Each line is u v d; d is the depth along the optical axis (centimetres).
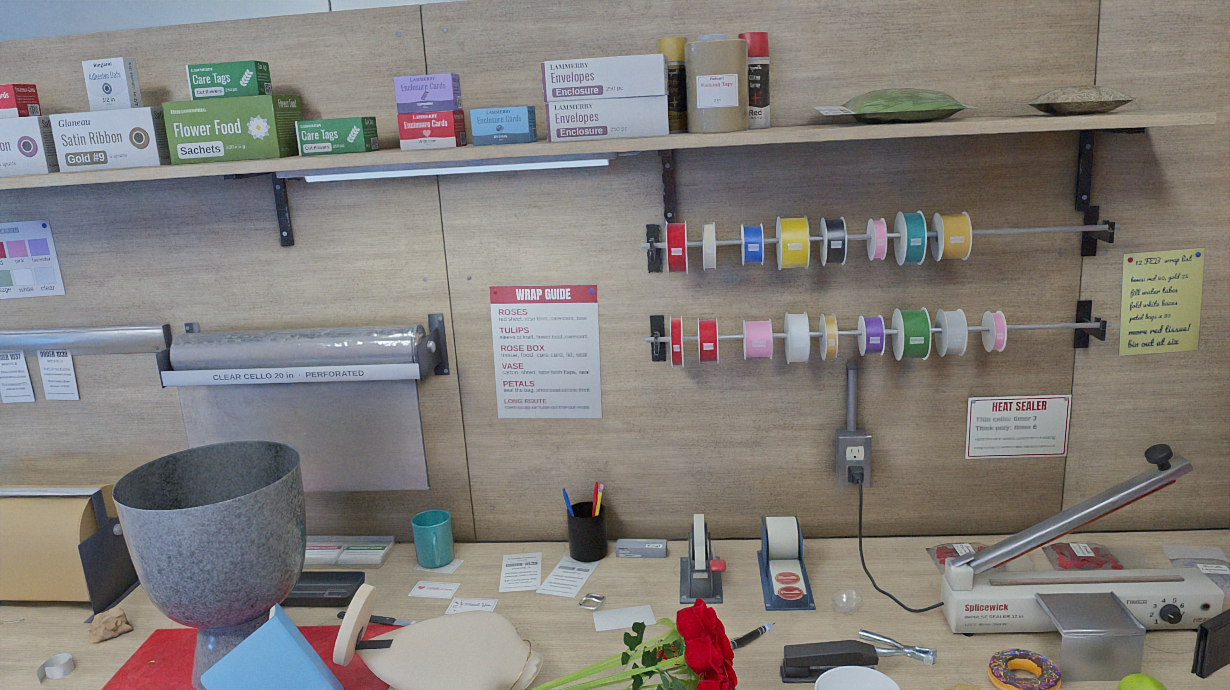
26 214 180.0
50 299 184.6
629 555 180.3
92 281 182.7
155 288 181.9
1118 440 173.4
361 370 167.8
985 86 158.3
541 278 174.5
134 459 193.0
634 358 177.3
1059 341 169.3
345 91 168.1
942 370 172.7
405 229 174.2
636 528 187.1
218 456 154.5
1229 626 132.1
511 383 180.7
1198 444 172.2
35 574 168.4
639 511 186.0
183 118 154.3
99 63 158.1
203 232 177.9
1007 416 173.8
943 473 178.2
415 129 151.3
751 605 160.6
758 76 153.1
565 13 161.1
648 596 165.7
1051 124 136.6
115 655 155.1
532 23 162.0
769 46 159.6
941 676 137.3
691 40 160.5
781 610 158.4
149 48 168.9
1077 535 177.8
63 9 171.8
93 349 186.4
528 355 178.8
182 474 151.7
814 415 177.3
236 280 180.0
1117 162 159.7
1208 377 168.6
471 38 163.6
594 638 153.3
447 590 171.6
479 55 164.3
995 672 133.1
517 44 163.2
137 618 167.0
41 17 172.6
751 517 184.2
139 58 169.6
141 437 191.4
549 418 182.2
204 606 133.2
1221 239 161.7
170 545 129.1
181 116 154.2
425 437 185.6
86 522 168.3
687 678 141.0
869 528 182.7
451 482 187.9
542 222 171.6
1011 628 145.4
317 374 168.8
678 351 163.8
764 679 139.5
